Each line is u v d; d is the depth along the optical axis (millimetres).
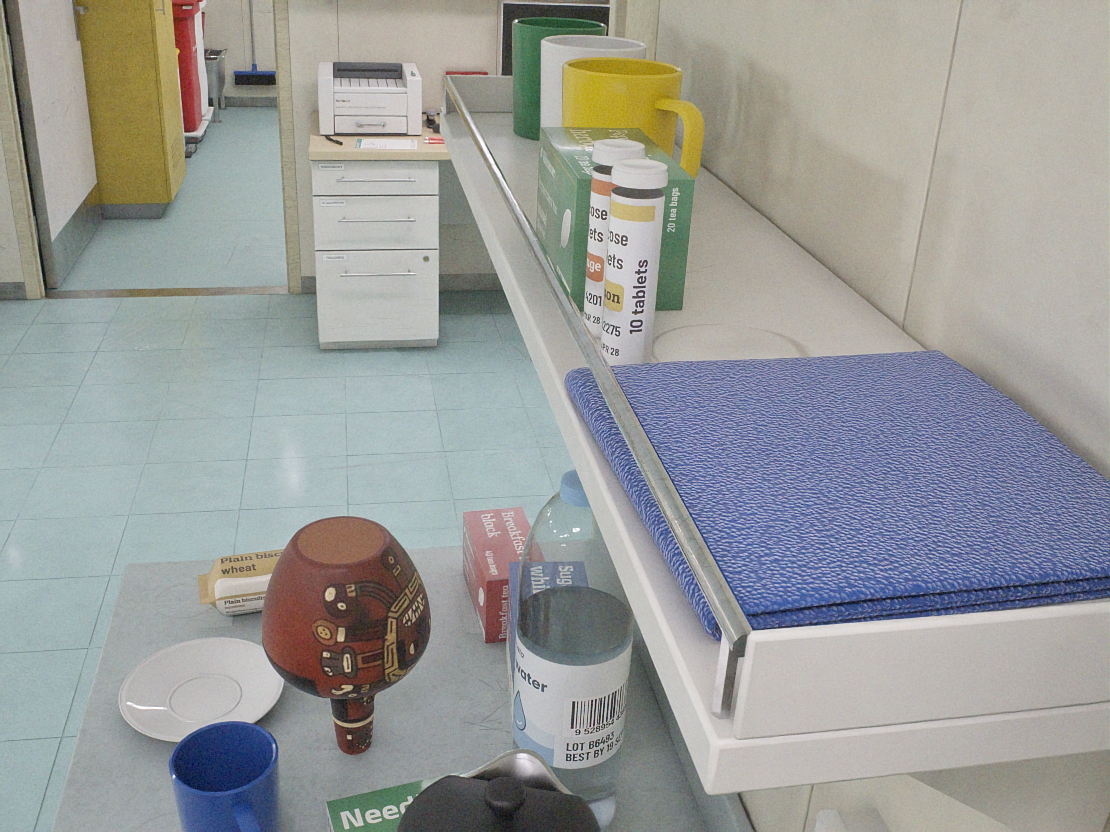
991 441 449
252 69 8021
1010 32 491
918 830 601
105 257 4973
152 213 5519
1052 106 464
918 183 578
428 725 1030
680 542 334
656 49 1049
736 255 701
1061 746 327
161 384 3794
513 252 686
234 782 906
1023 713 319
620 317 514
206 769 889
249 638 1134
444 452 3446
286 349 4115
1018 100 487
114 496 3116
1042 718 321
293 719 1029
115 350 4038
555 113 857
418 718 1038
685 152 721
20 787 2120
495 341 4272
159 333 4201
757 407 468
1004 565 365
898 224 601
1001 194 504
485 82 1071
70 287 4609
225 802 818
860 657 297
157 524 2996
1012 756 325
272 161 6703
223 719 1011
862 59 634
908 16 580
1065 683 316
